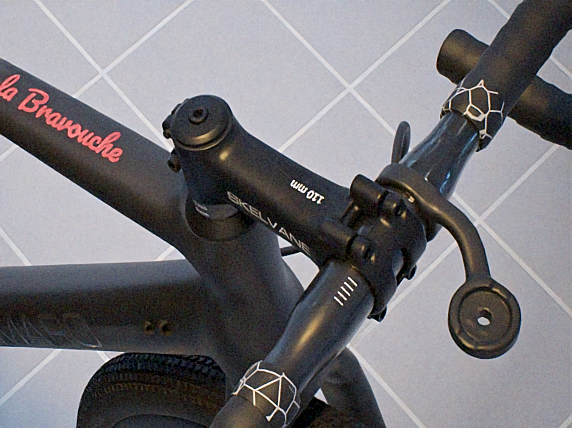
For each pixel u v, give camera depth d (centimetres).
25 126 102.5
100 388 126.0
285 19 202.8
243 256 94.1
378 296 84.1
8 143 194.8
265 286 96.3
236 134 89.8
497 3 203.7
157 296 105.7
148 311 107.0
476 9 203.4
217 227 93.0
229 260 94.1
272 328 98.3
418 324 183.7
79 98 197.7
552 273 186.5
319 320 82.9
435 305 184.8
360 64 199.7
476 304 82.8
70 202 191.1
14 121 103.0
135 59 200.2
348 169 192.9
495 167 193.0
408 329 183.4
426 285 185.9
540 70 199.2
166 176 97.6
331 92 197.9
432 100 197.3
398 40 201.3
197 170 90.3
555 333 183.1
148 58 200.3
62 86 198.5
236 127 90.0
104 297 111.9
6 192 191.8
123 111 196.8
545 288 185.7
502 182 192.0
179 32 202.0
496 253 187.8
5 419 178.8
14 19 203.0
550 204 190.6
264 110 196.8
